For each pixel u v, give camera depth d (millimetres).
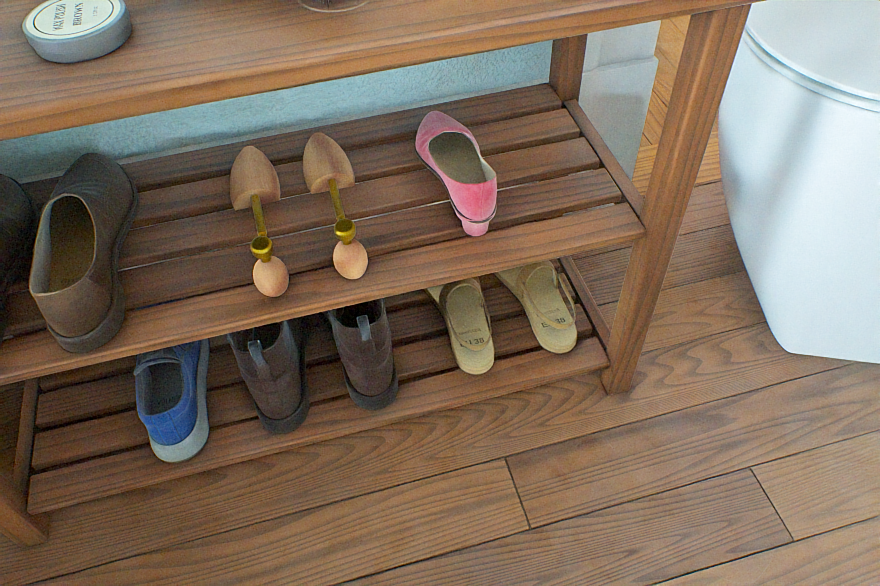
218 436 940
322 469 980
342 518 935
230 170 894
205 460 918
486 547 903
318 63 512
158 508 953
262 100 947
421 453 990
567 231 796
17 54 522
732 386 1041
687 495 937
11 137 493
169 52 516
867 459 960
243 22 540
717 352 1080
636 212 832
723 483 946
